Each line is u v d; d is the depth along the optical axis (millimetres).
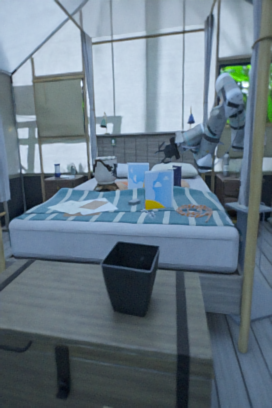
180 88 3032
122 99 3216
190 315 812
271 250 2346
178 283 990
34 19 2856
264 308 1546
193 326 763
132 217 1451
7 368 821
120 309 828
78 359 749
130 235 1324
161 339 719
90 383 756
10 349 746
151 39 3002
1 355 816
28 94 3477
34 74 3361
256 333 1372
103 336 739
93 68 3216
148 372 702
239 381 1107
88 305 883
